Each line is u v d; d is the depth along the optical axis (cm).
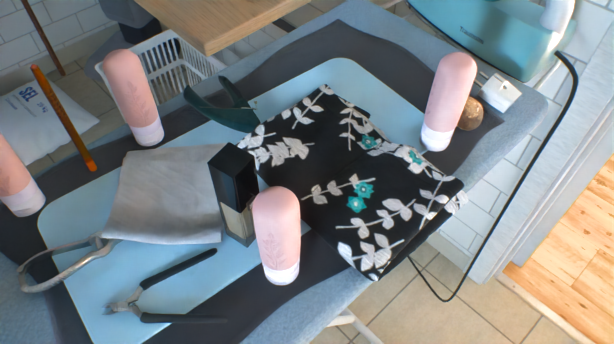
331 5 121.8
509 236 118.3
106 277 47.4
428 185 52.5
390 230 48.6
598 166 104.0
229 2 76.0
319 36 72.9
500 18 66.9
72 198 53.6
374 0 109.5
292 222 38.2
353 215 50.0
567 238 150.2
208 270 47.8
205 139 59.1
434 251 147.7
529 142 98.7
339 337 131.2
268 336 44.1
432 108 52.7
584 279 141.3
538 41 63.8
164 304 45.6
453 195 51.4
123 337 43.6
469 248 135.4
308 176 53.1
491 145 58.7
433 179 53.1
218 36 70.5
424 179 53.2
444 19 74.0
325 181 52.8
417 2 78.3
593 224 153.3
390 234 48.2
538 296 138.1
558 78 85.9
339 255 49.1
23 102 177.1
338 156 55.3
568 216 155.3
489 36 68.3
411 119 60.9
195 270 47.8
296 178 52.6
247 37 164.7
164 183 54.3
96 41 210.7
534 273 142.7
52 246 49.7
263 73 67.5
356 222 49.5
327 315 45.5
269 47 71.5
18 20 183.3
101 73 157.2
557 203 118.3
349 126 58.0
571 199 114.5
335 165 54.4
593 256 146.1
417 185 52.6
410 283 141.1
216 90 65.6
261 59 69.7
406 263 145.2
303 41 72.1
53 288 47.1
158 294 46.2
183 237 48.7
